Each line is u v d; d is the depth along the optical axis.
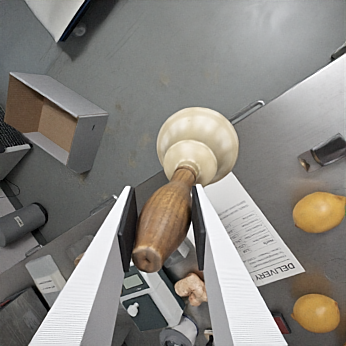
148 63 1.423
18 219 2.008
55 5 1.226
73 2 1.245
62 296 0.056
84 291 0.057
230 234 0.581
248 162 0.515
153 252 0.085
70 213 2.107
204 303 0.680
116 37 1.455
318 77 0.423
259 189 0.523
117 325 0.877
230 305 0.053
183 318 0.708
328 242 0.497
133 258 0.088
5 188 2.312
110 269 0.070
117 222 0.083
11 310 0.926
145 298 0.634
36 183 2.174
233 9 1.170
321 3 1.033
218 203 0.570
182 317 0.717
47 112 1.858
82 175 1.912
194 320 0.714
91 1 1.267
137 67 1.458
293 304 0.570
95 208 0.901
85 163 1.727
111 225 0.081
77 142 1.503
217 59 1.265
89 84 1.633
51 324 0.050
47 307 1.044
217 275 0.061
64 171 1.982
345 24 1.022
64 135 1.857
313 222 0.430
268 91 1.213
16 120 1.733
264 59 1.179
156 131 1.533
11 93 1.577
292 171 0.485
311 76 0.427
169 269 0.696
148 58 1.414
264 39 1.155
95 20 1.478
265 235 0.546
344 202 0.427
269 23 1.128
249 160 0.513
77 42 1.574
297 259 0.534
